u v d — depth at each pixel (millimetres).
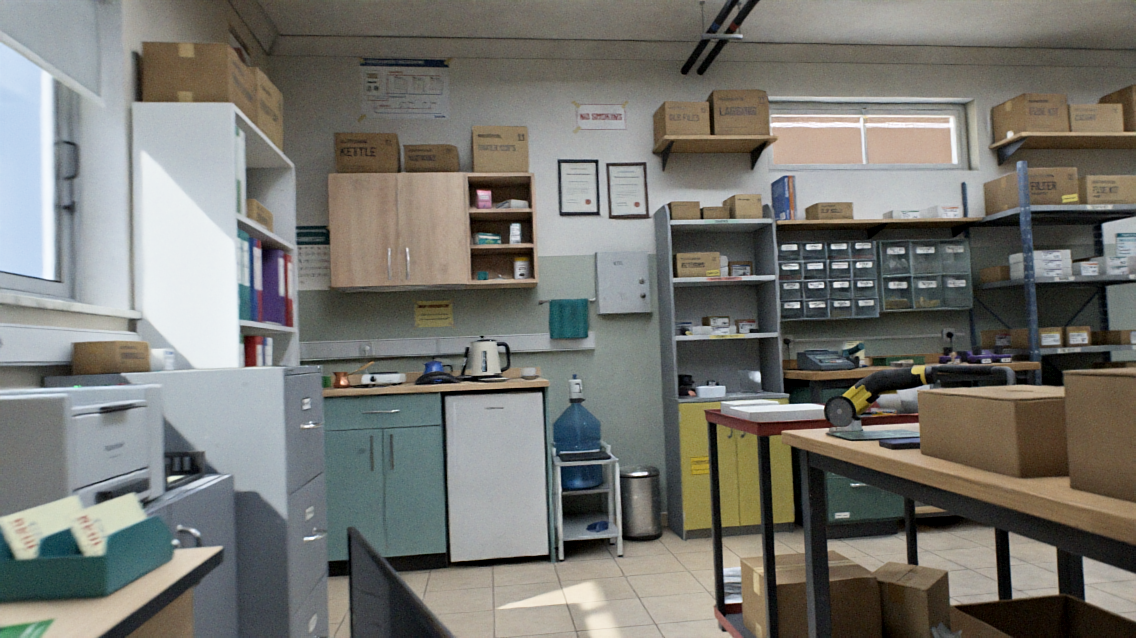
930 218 4235
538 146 4210
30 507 1182
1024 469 1024
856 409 1617
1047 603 1657
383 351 4011
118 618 797
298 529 2027
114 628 779
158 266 2382
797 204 4398
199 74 2454
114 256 2347
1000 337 4384
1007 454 1047
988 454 1091
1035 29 4289
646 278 4181
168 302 2381
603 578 3275
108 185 2354
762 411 1903
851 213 4216
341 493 3421
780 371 4006
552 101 4231
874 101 4569
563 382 4171
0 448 1180
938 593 2009
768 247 4109
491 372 3779
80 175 2333
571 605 2939
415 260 3797
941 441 1214
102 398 1469
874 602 1946
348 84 4086
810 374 3735
